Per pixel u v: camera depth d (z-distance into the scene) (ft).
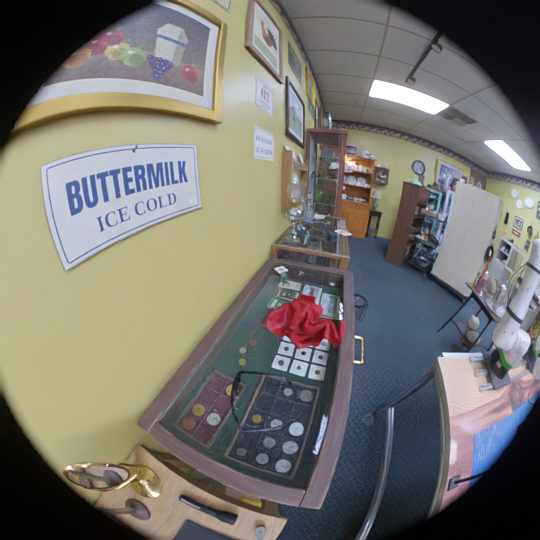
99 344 0.684
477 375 1.016
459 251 5.462
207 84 0.870
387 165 10.391
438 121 4.180
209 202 1.520
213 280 1.858
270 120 2.183
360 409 2.992
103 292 0.724
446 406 0.972
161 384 1.215
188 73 0.650
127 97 0.400
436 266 7.017
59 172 0.300
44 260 0.343
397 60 1.561
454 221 5.417
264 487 0.520
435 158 8.033
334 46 2.023
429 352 3.927
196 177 1.249
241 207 2.099
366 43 1.374
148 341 1.093
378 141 9.650
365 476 1.473
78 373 0.491
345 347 1.545
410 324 5.135
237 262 2.306
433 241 6.654
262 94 1.707
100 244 0.657
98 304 0.692
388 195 11.601
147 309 1.075
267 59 1.359
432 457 1.122
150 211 0.942
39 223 0.280
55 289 0.417
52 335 0.372
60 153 0.259
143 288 1.024
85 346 0.582
